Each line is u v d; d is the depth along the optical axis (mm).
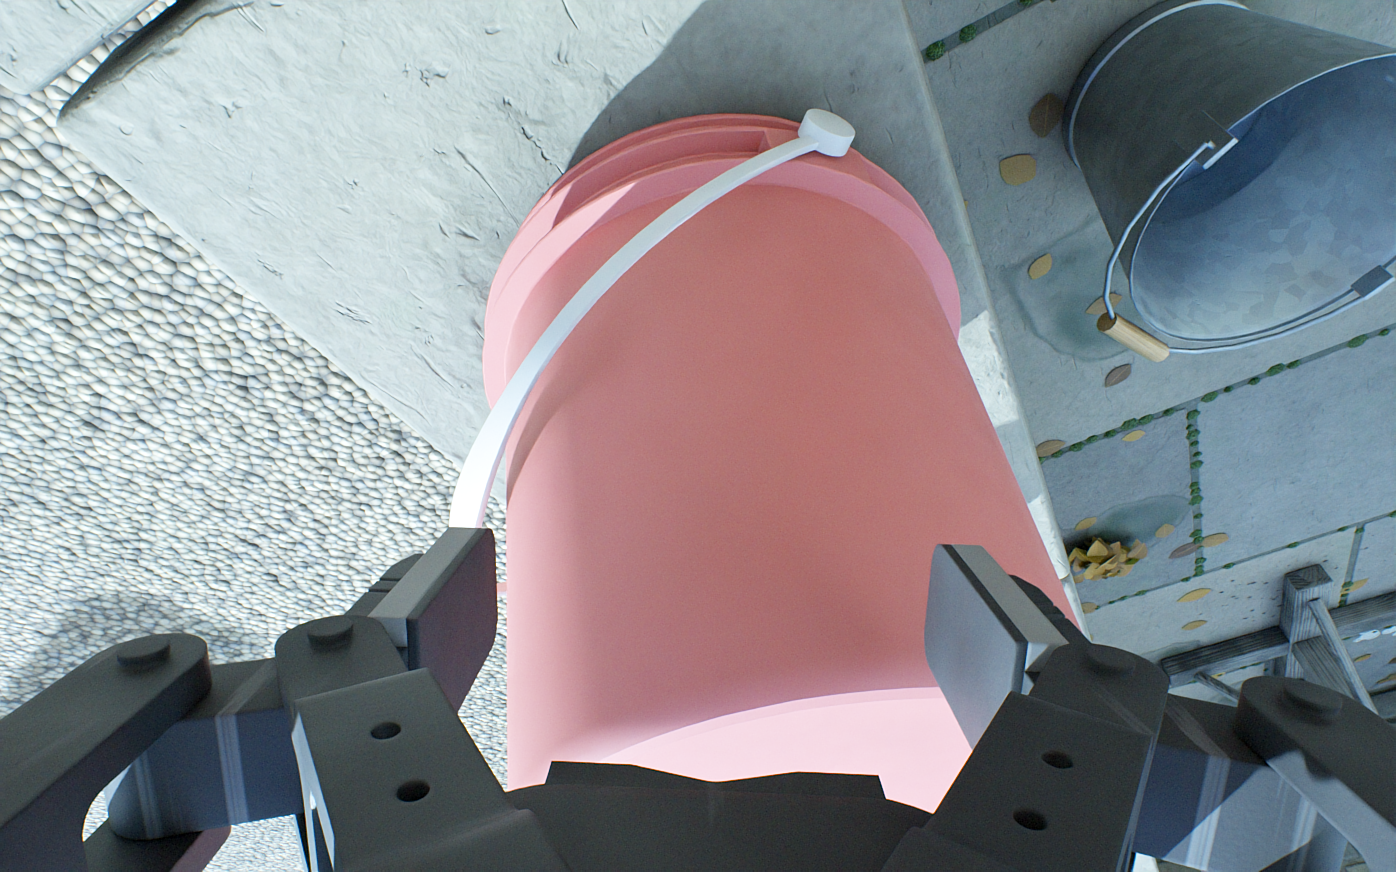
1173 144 690
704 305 212
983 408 231
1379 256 769
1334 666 1809
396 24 239
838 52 259
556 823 67
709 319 209
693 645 155
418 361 334
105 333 852
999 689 105
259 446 996
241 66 244
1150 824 89
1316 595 1705
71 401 914
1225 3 795
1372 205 775
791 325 206
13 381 885
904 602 156
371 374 337
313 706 72
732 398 190
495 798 61
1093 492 1424
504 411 205
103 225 763
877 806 70
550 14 242
